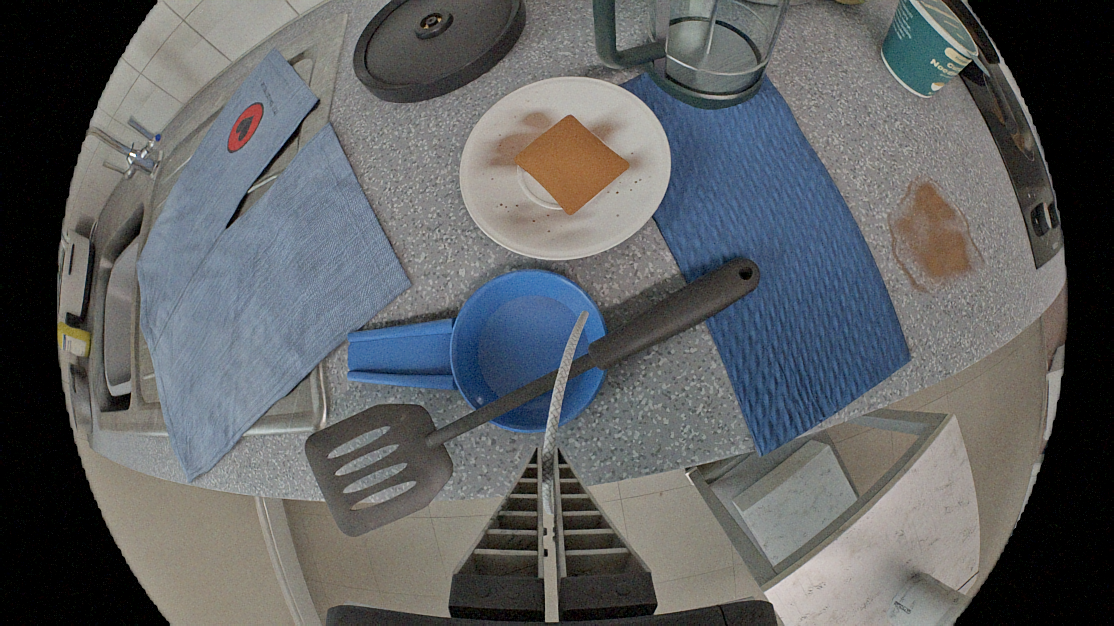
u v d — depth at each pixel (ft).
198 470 0.964
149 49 0.837
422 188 0.996
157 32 0.781
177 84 1.245
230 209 1.131
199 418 0.990
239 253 1.071
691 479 3.061
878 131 0.838
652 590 0.338
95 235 1.601
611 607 0.321
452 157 0.999
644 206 0.835
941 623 0.538
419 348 0.897
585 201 0.878
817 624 1.098
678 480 3.497
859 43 0.889
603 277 0.885
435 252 0.957
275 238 1.047
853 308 0.775
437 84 0.990
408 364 0.895
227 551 2.871
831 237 0.808
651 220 0.891
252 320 1.024
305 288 0.982
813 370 0.769
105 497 1.288
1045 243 0.623
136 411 1.103
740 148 0.874
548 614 3.412
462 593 0.326
